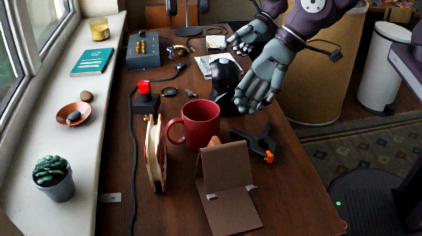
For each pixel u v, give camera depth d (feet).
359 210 3.863
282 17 5.875
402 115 6.962
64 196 1.554
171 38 3.846
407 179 3.700
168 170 2.067
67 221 1.478
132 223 1.702
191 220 1.741
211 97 2.501
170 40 3.728
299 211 1.773
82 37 3.537
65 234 1.407
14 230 0.851
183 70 3.163
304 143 6.222
